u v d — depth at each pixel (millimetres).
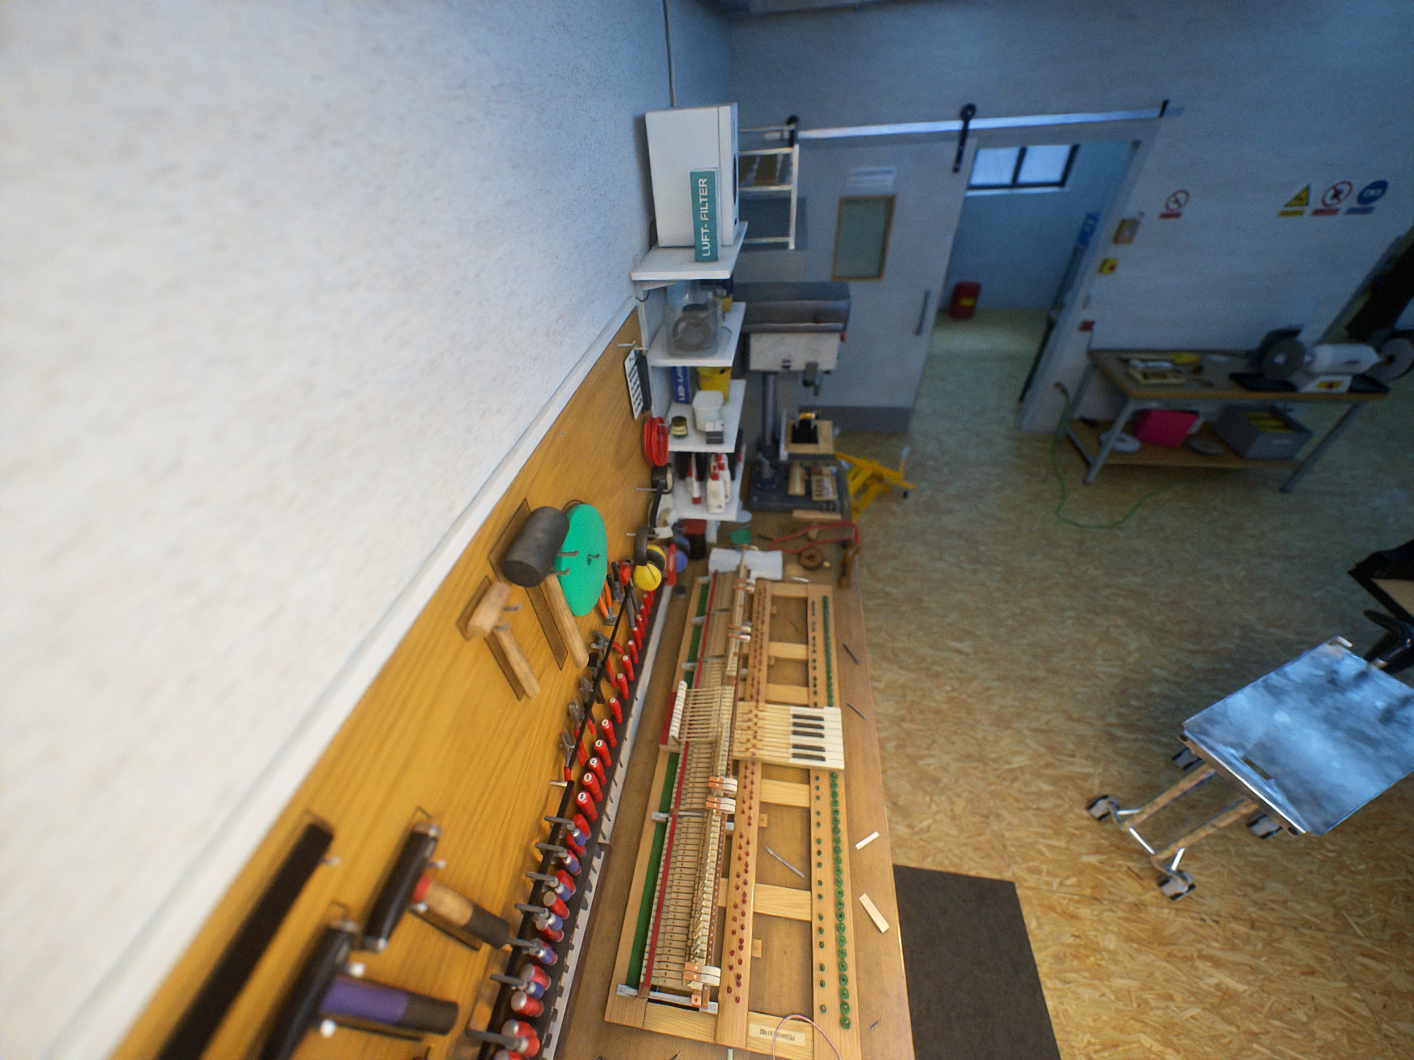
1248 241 3321
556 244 925
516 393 813
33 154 285
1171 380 3313
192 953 368
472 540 683
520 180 792
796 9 2839
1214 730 1545
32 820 298
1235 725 1553
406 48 550
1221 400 3288
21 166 281
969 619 2980
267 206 413
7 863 289
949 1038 1706
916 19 2875
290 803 438
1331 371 3053
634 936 1241
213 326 379
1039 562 3281
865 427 4540
